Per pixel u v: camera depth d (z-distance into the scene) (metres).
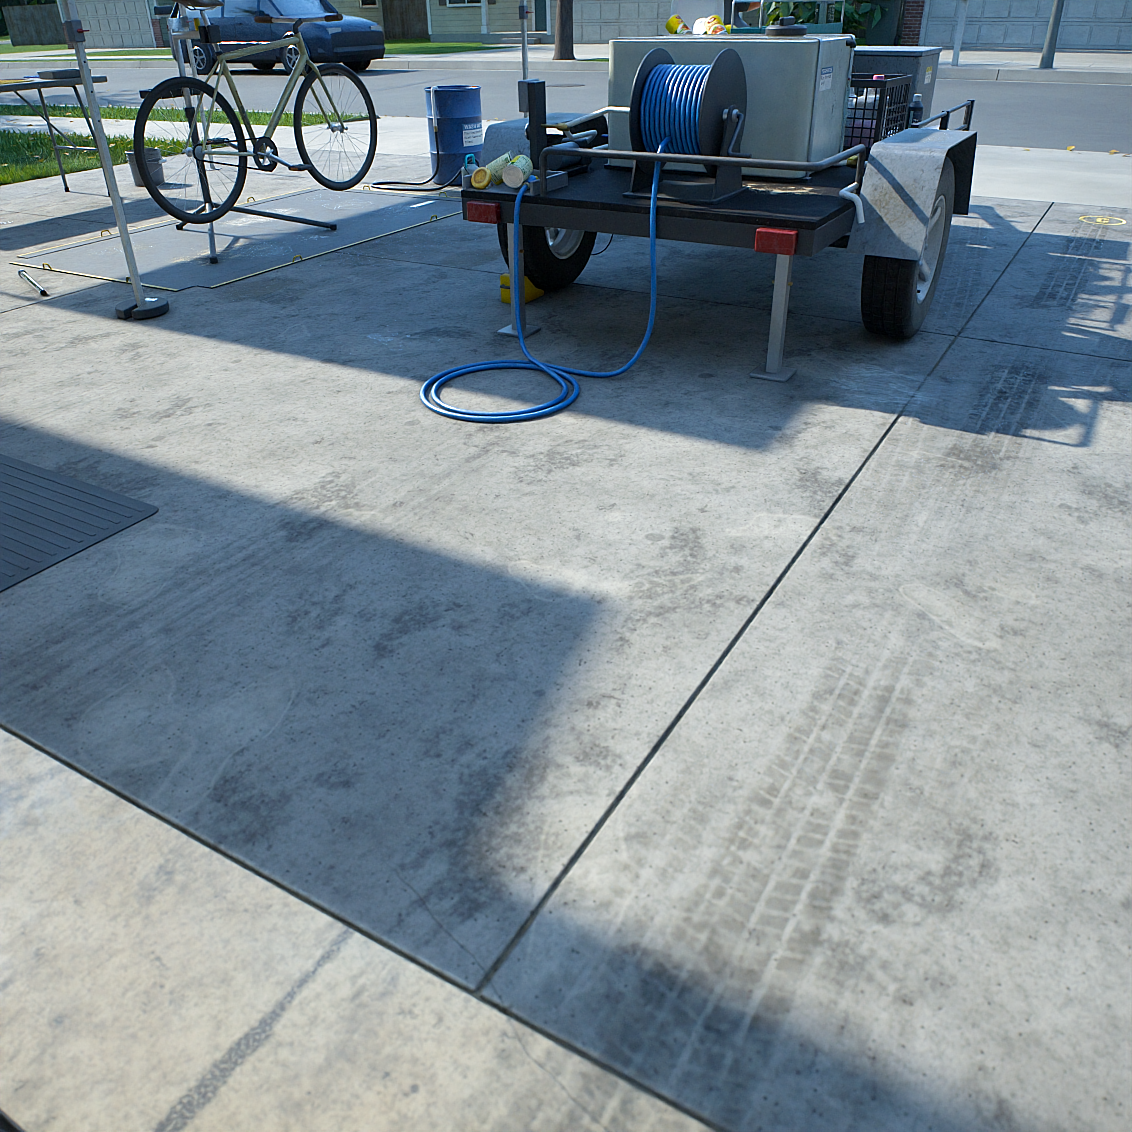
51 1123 1.035
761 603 1.919
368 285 4.143
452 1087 1.066
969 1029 1.112
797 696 1.654
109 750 1.567
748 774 1.491
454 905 1.285
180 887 1.318
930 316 3.590
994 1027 1.113
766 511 2.250
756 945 1.220
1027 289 3.903
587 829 1.399
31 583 2.033
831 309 3.690
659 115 2.840
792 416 2.755
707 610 1.892
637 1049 1.101
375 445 2.632
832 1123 1.022
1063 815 1.400
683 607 1.903
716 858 1.346
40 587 2.018
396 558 2.094
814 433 2.645
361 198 6.030
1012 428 2.652
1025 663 1.721
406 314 3.740
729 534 2.157
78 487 2.429
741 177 3.031
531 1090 1.062
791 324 3.528
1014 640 1.783
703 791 1.461
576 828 1.401
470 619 1.881
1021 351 3.223
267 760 1.540
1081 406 2.786
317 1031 1.128
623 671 1.726
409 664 1.757
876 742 1.548
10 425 2.824
